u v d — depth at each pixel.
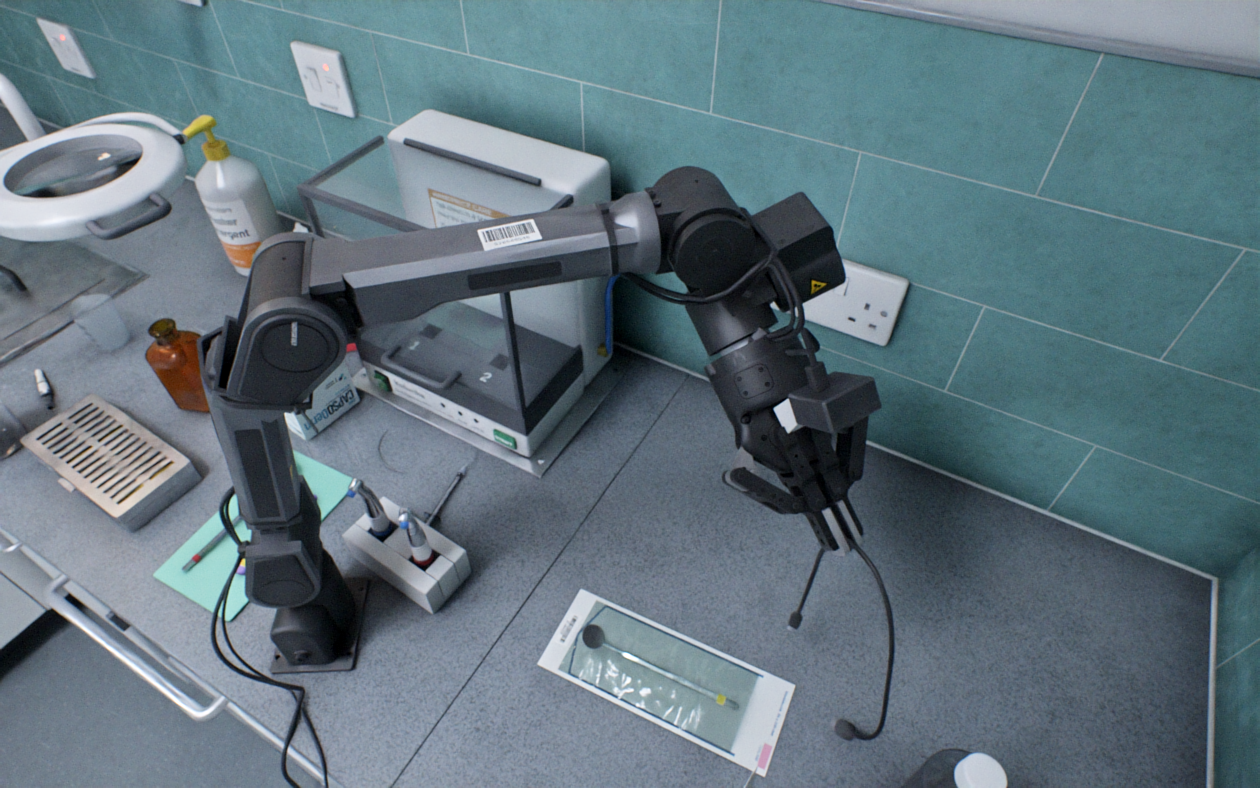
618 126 0.788
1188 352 0.631
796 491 0.567
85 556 0.808
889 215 0.693
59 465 0.853
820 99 0.656
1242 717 0.629
